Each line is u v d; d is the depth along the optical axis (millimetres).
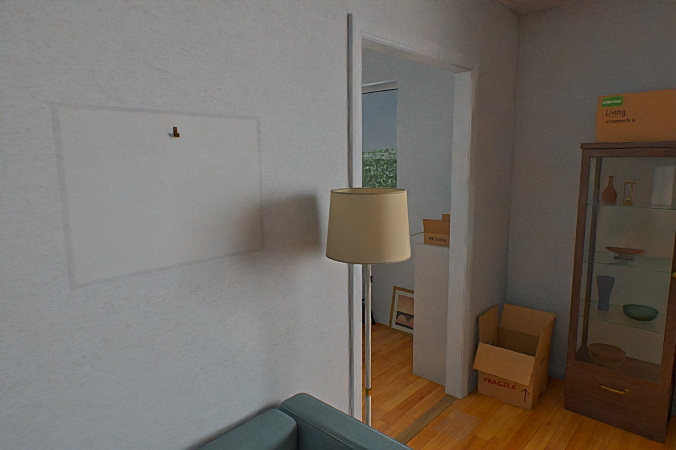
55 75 997
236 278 1422
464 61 2393
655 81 2478
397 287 3876
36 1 958
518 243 3116
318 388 1772
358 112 1776
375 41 1832
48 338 1037
